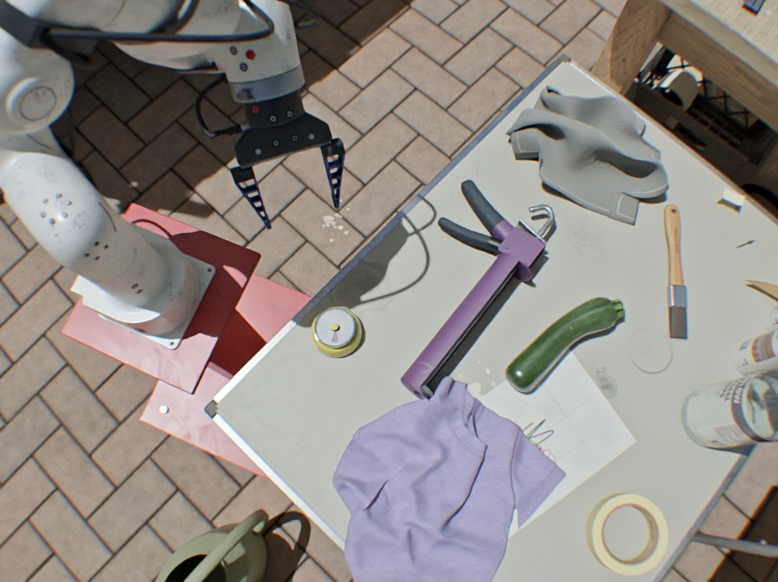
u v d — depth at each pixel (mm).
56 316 1513
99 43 1781
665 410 768
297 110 594
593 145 817
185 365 769
